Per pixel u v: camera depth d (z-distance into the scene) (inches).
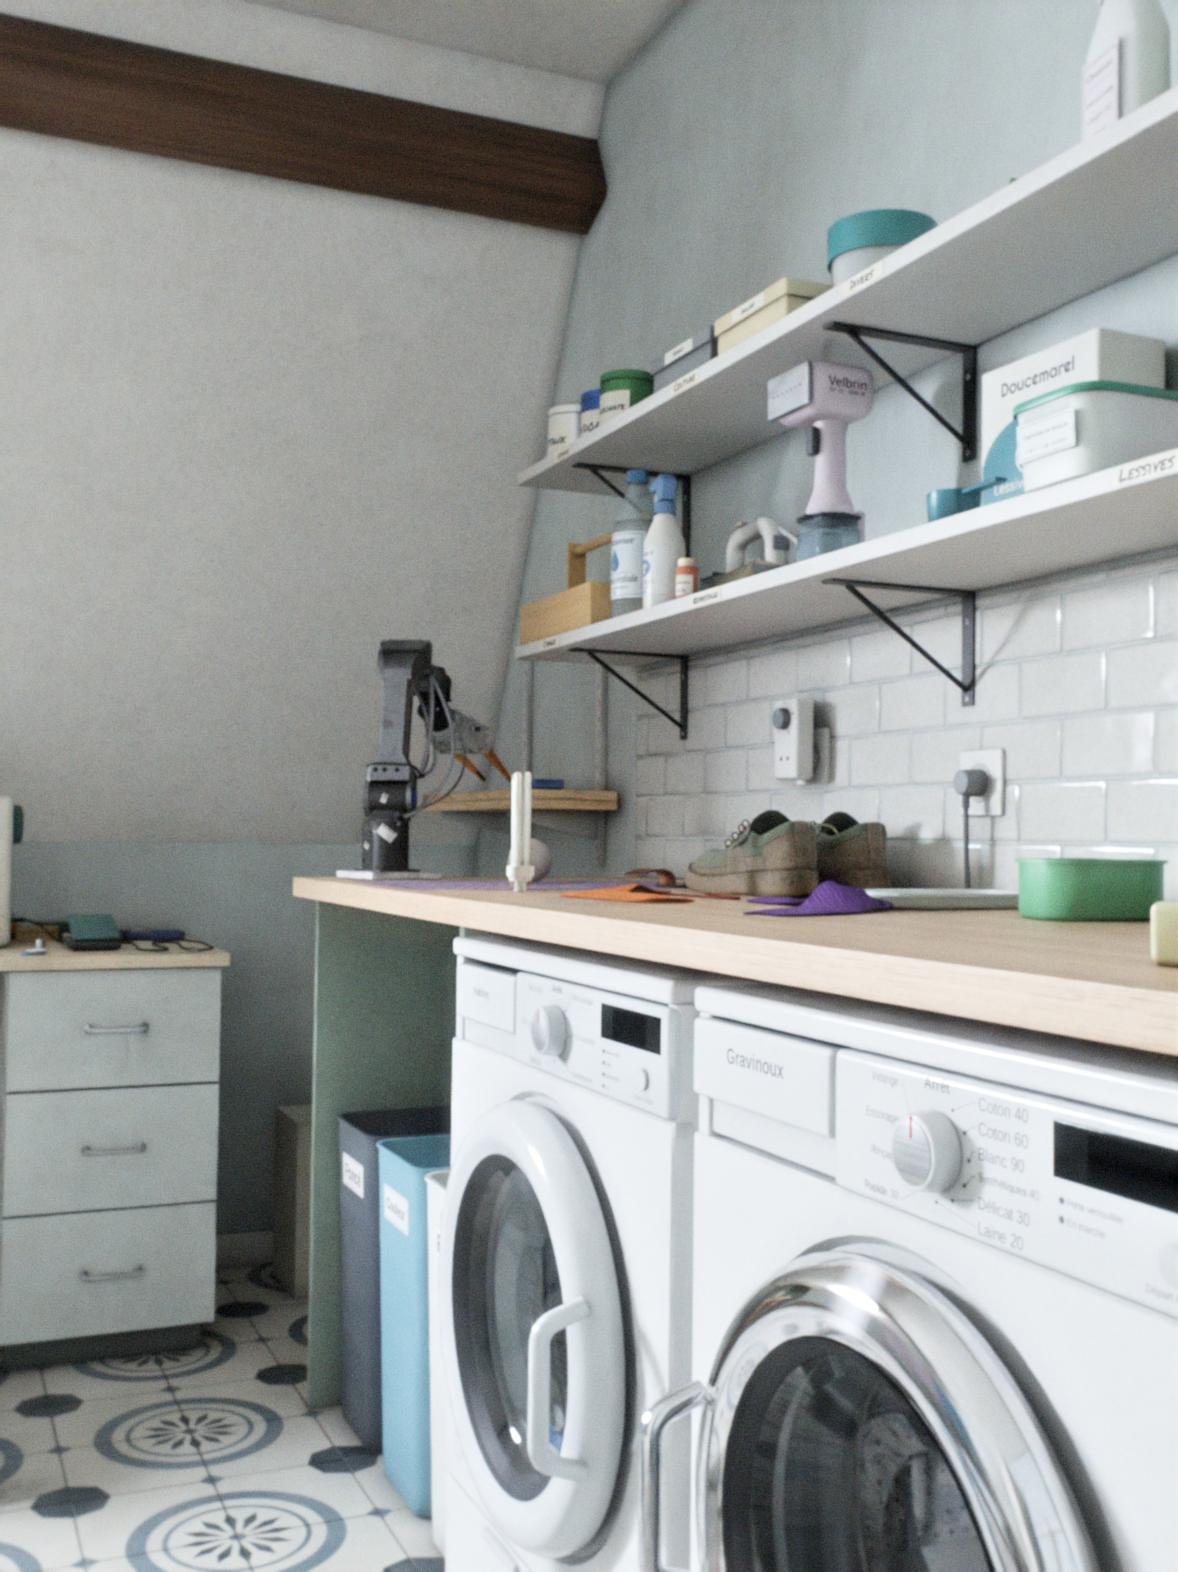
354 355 123.11
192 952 112.02
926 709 80.81
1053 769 71.64
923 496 81.64
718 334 86.55
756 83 99.45
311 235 118.25
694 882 83.86
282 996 137.79
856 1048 43.23
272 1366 109.69
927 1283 38.73
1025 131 74.75
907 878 82.04
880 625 85.00
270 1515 85.78
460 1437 66.06
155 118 107.93
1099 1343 33.53
